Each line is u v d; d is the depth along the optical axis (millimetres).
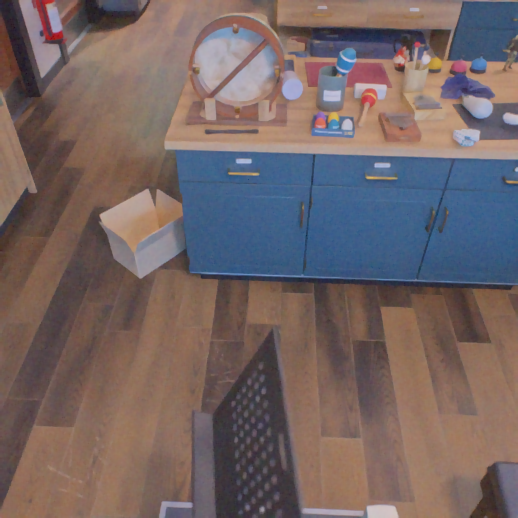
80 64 4513
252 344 2281
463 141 1901
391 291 2526
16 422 1996
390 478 1846
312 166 2037
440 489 1819
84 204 3025
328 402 2071
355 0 3283
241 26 1795
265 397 943
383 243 2273
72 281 2560
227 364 2202
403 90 2219
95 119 3784
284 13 3356
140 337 2305
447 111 2126
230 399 1103
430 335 2326
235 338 2305
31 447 1922
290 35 3920
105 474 1849
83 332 2324
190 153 1997
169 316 2397
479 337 2320
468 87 2209
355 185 2067
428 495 1803
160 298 2480
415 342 2297
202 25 5258
